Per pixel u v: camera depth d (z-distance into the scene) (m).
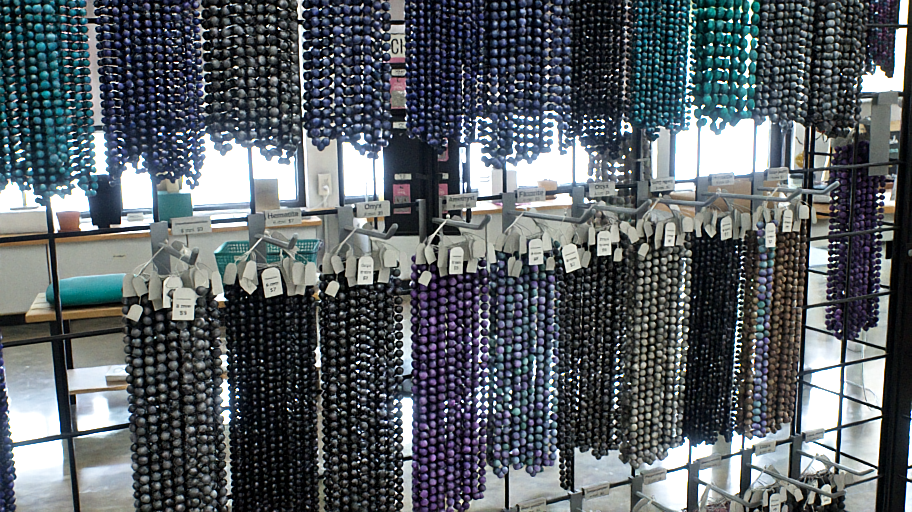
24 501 3.009
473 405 0.861
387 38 0.776
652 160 6.778
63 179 0.703
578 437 0.930
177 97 0.715
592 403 0.928
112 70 0.682
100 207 5.362
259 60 0.733
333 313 0.784
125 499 3.010
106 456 3.353
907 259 1.138
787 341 1.036
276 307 0.764
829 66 0.920
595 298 0.910
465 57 0.804
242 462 0.781
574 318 0.905
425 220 0.850
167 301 0.715
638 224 0.915
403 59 3.769
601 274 0.907
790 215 0.992
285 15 0.732
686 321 0.963
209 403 0.753
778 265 1.003
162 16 0.699
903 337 1.158
